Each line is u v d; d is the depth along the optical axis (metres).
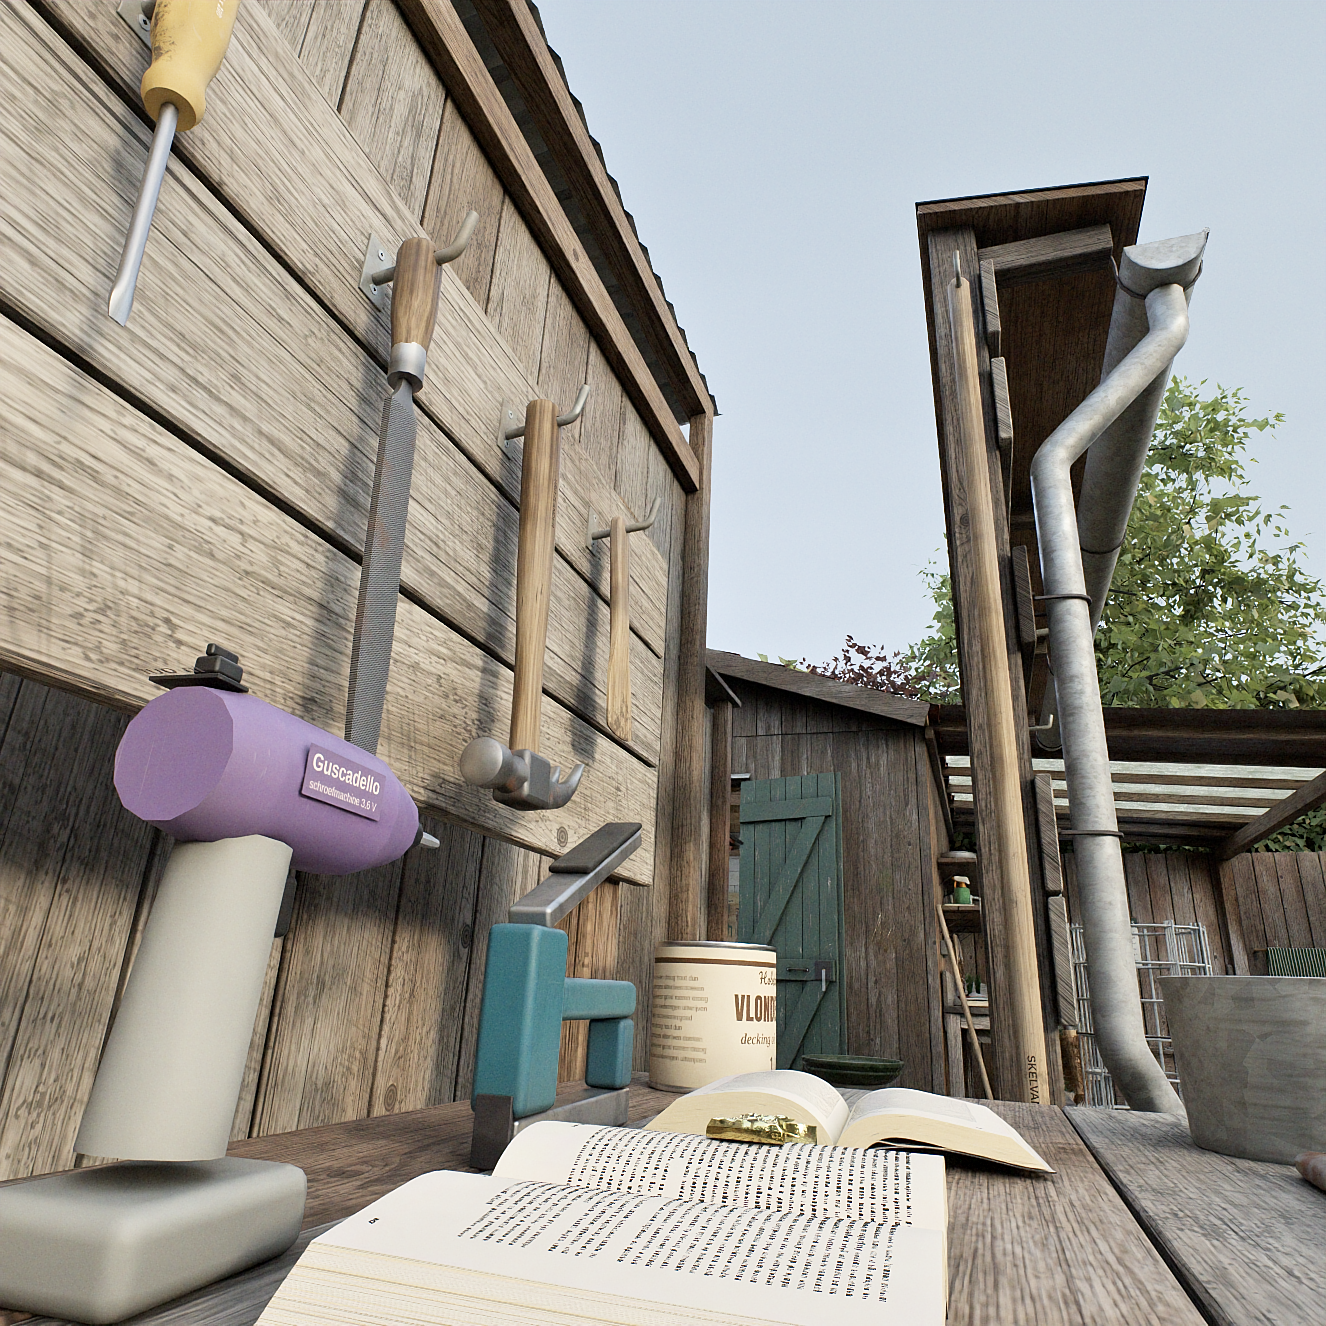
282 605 0.450
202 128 0.420
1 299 0.326
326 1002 0.777
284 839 0.269
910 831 4.592
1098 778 1.023
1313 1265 0.288
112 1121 0.219
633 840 0.569
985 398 1.231
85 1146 0.219
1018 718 1.065
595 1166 0.286
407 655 0.549
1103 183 1.253
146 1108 0.221
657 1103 0.632
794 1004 4.369
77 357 0.356
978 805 1.045
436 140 1.074
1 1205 0.205
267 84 0.464
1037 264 1.299
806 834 4.599
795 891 4.558
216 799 0.241
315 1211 0.299
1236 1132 0.505
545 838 0.706
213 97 0.428
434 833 0.954
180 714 0.250
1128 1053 0.921
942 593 13.392
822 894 4.466
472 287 1.121
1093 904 0.981
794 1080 0.535
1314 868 6.568
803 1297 0.182
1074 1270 0.275
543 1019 0.412
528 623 0.607
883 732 4.821
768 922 4.567
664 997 0.741
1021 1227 0.326
